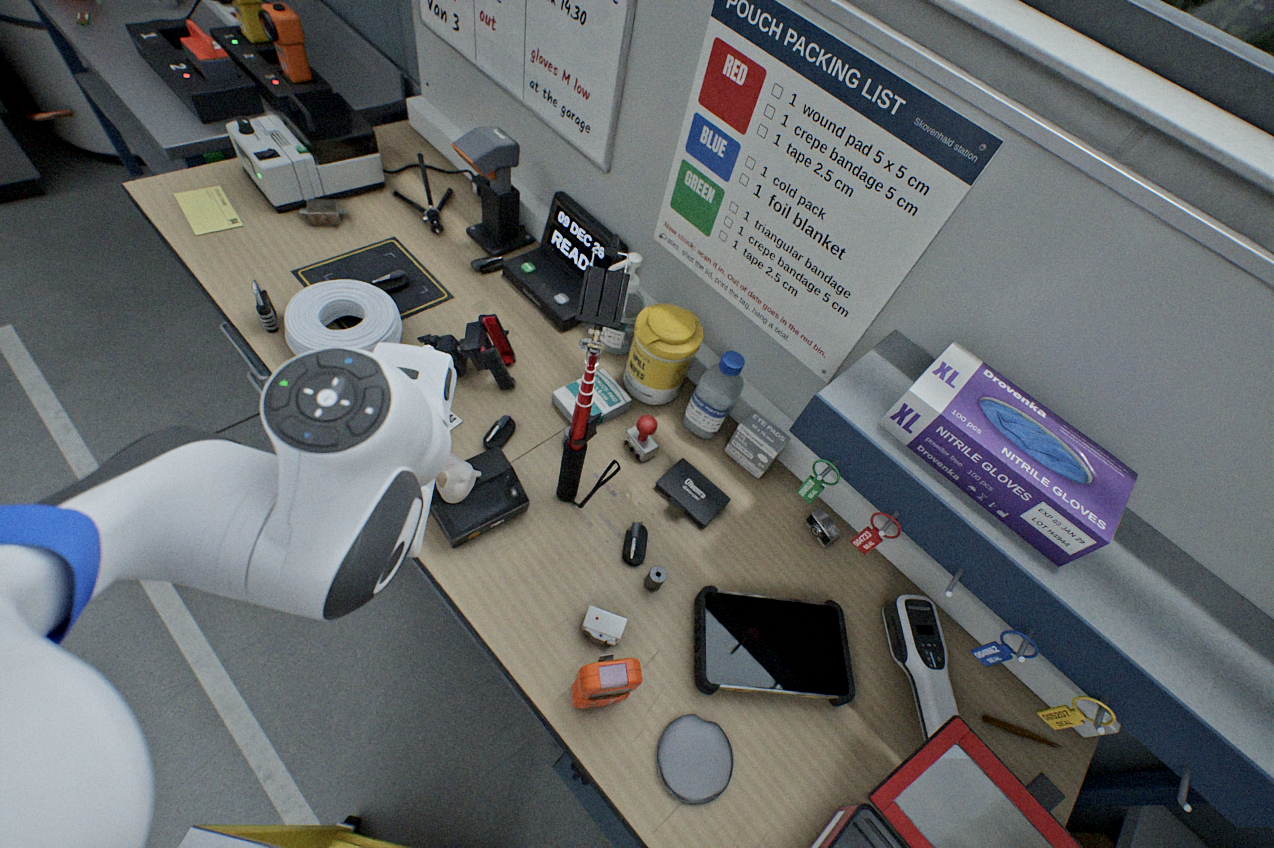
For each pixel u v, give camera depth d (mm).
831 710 805
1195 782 575
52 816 165
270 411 333
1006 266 648
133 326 1859
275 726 1357
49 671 194
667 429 1016
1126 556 643
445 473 769
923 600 870
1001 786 662
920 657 816
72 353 1763
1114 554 641
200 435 378
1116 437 658
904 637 837
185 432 374
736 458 1005
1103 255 581
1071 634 589
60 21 1282
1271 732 557
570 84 965
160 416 1713
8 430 1597
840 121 691
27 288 1852
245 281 997
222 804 1260
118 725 196
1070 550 593
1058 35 584
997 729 842
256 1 1262
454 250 1149
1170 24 563
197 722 1330
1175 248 540
